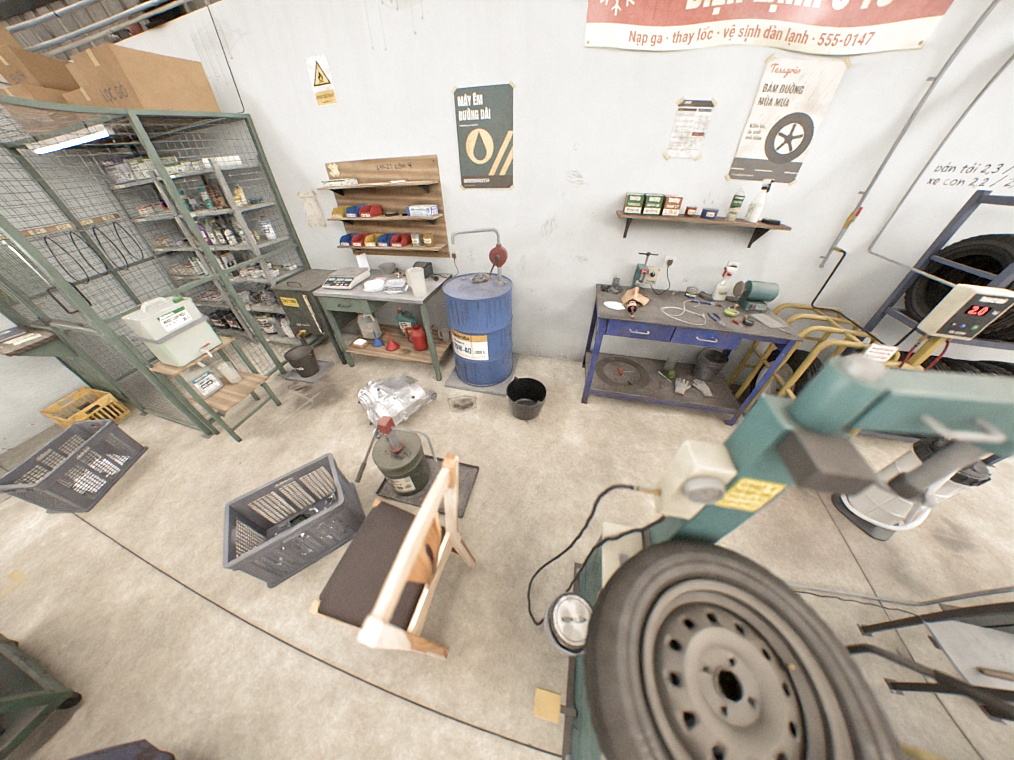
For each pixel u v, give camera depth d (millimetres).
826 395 417
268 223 2392
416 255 2517
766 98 1378
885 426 416
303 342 2825
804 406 453
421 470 1697
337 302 2313
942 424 396
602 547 977
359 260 2529
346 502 1402
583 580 1275
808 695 510
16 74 1628
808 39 1190
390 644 567
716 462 589
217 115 1825
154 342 1539
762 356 2093
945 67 1102
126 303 2658
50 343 1750
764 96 1376
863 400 384
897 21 1079
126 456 1873
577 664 1084
